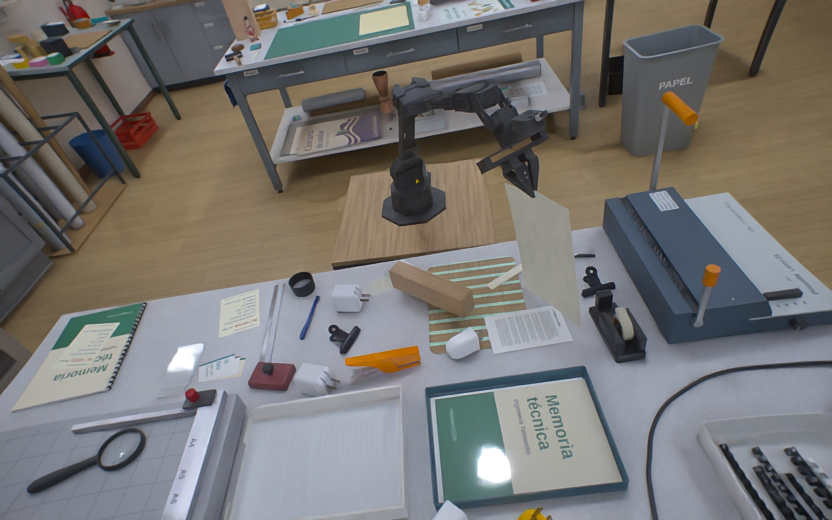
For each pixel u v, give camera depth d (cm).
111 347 130.8
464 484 87.4
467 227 146.7
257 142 332.6
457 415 97.6
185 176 405.4
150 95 560.3
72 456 101.1
